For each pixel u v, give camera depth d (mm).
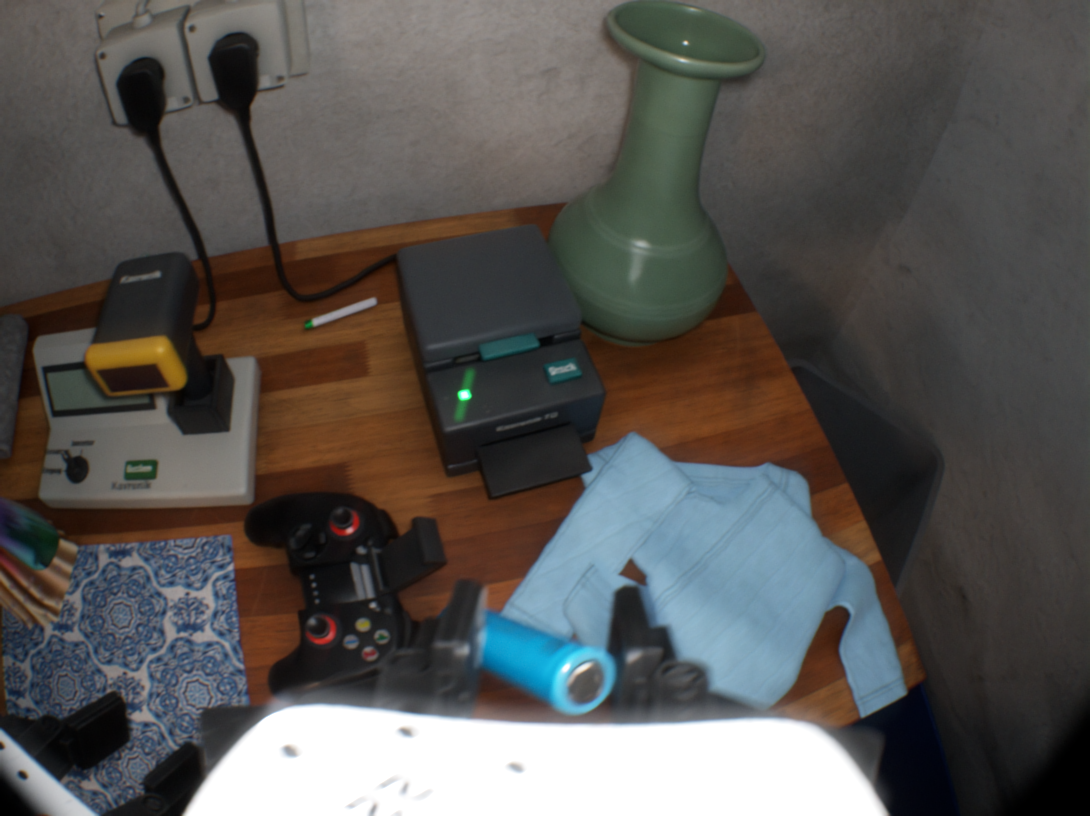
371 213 728
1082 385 594
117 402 472
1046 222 634
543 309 491
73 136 518
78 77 469
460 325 477
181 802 160
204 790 59
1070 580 582
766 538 463
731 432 551
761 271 1010
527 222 710
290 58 496
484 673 410
